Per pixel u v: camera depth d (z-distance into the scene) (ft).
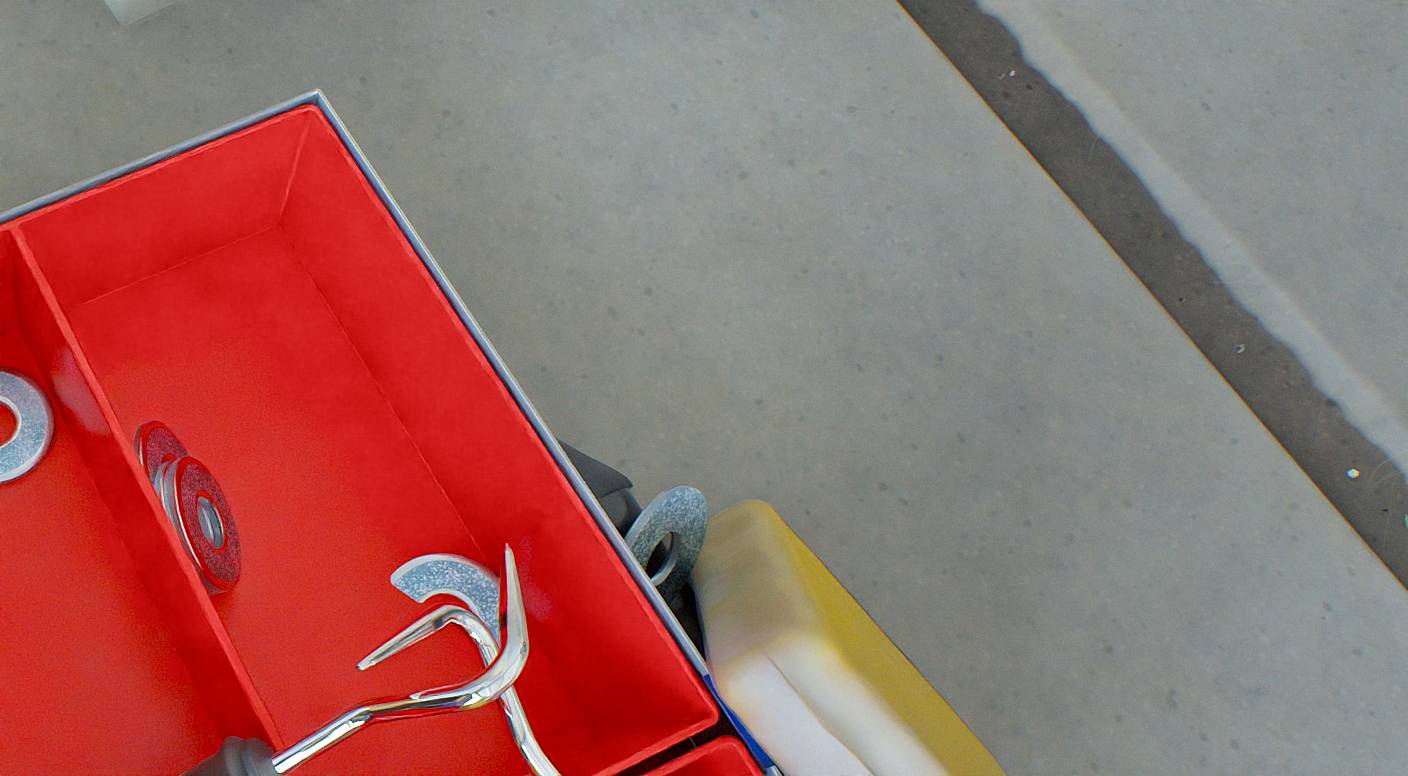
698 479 1.225
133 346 1.232
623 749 0.908
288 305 1.245
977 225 1.314
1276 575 1.209
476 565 1.112
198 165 1.101
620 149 1.331
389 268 1.077
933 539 1.212
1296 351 1.296
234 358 1.223
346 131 1.083
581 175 1.321
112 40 1.358
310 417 1.193
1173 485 1.233
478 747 1.060
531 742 0.825
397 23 1.372
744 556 0.970
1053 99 1.387
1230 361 1.299
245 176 1.158
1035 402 1.256
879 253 1.302
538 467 0.966
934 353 1.270
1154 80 1.370
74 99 1.335
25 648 1.111
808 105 1.352
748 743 0.866
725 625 0.878
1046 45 1.388
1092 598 1.198
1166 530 1.220
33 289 1.061
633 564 0.915
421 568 1.121
